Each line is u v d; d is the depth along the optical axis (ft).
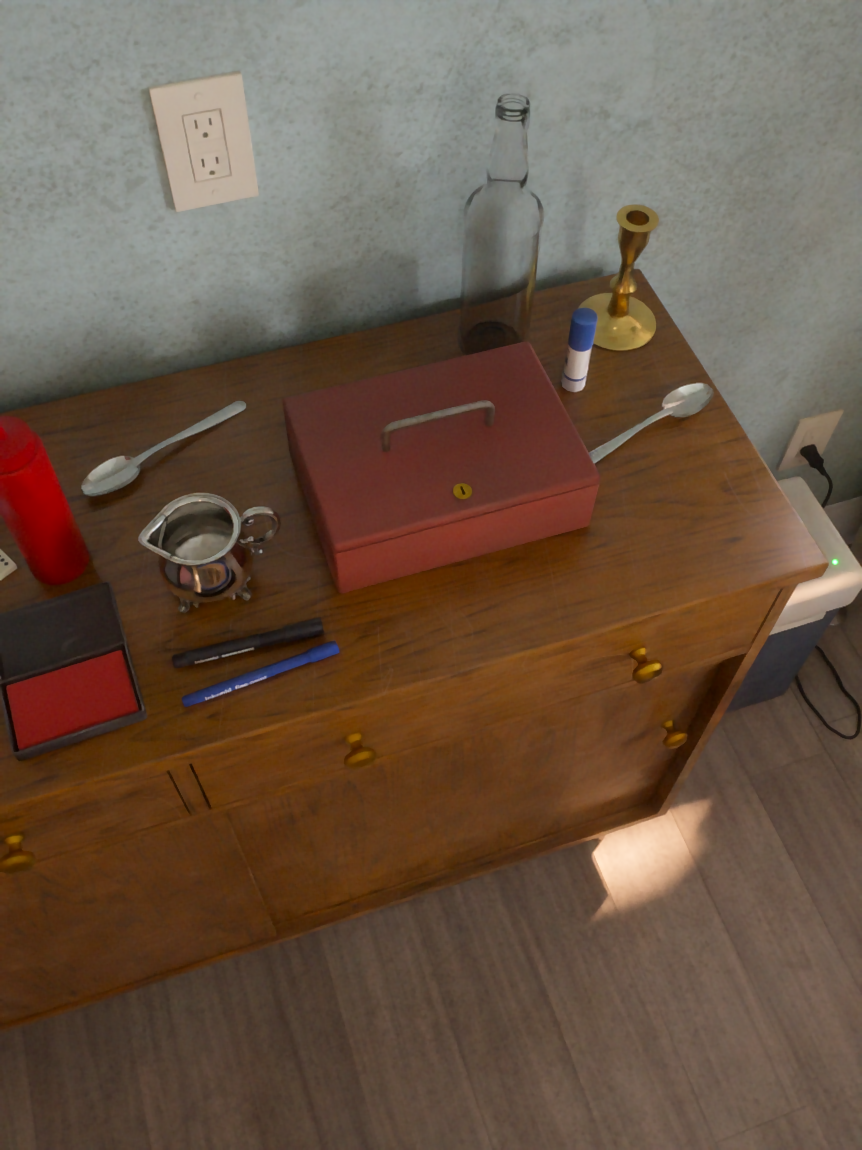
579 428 3.536
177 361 3.724
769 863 5.546
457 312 3.825
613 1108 4.902
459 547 3.168
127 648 2.998
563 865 5.524
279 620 3.115
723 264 4.242
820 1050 5.050
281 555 3.240
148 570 3.202
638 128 3.545
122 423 3.516
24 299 3.308
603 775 4.584
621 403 3.599
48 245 3.180
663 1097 4.930
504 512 3.092
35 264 3.219
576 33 3.175
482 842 4.805
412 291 3.817
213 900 4.106
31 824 3.016
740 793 5.755
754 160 3.834
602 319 3.756
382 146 3.280
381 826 4.194
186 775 3.083
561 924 5.359
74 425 3.508
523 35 3.124
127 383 3.731
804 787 5.779
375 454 3.137
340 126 3.175
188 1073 4.953
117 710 2.899
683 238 4.047
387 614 3.132
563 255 3.915
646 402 3.604
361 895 4.867
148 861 3.573
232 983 5.177
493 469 3.114
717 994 5.185
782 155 3.858
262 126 3.091
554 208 3.714
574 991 5.183
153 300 3.475
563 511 3.194
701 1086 4.958
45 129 2.884
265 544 3.261
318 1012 5.111
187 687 2.991
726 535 3.308
